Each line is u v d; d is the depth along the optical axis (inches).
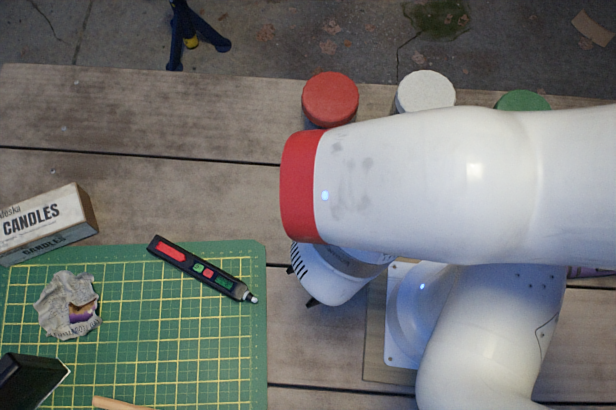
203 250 26.06
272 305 25.19
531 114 9.76
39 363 21.51
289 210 12.14
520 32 69.46
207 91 29.54
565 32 69.56
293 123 28.82
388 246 10.13
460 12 70.48
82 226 25.11
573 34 69.46
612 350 24.41
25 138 28.45
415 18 70.22
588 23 70.10
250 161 28.06
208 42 68.78
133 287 25.39
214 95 29.45
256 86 29.67
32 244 24.64
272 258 26.03
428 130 9.25
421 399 13.89
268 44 68.70
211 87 29.64
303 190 11.85
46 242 25.04
